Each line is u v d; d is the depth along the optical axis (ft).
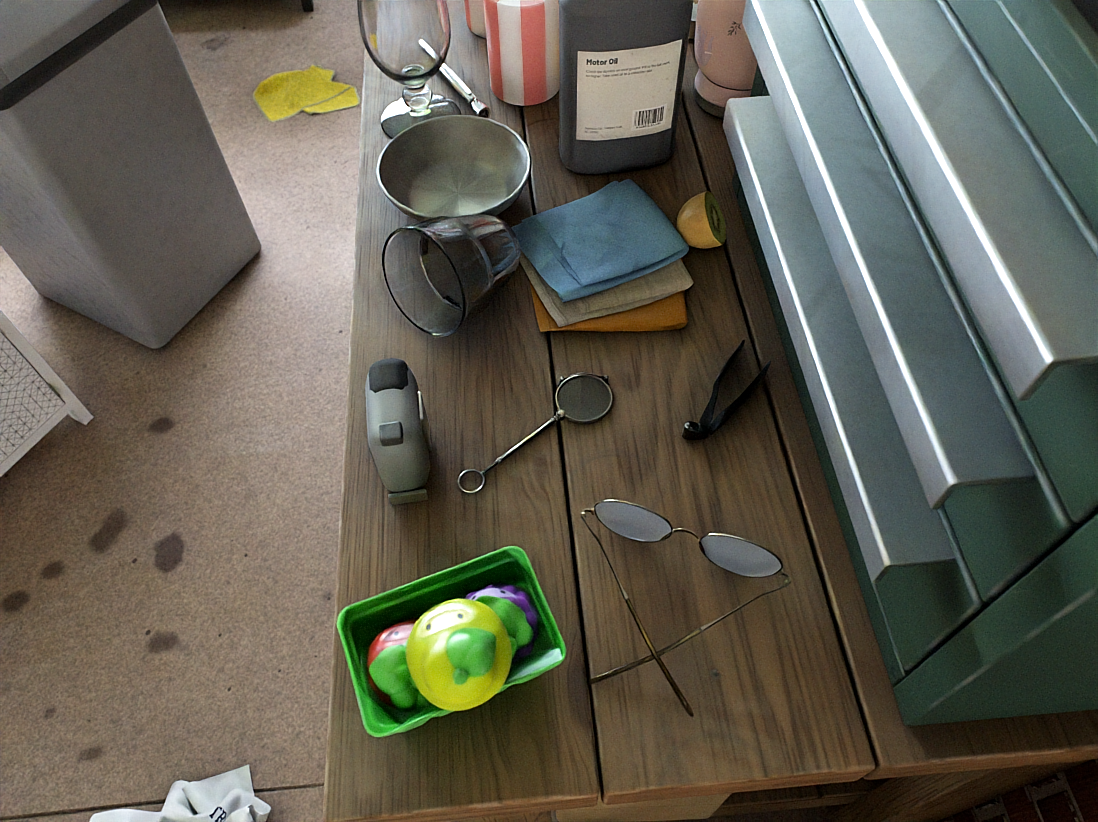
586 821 3.433
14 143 4.331
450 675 1.299
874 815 3.477
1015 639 1.183
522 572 1.624
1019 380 0.935
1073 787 2.629
